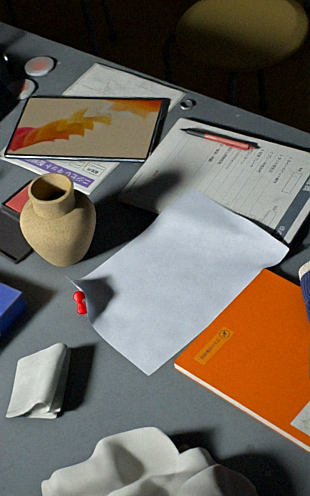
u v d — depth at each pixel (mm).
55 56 1954
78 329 1479
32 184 1503
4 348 1473
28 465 1332
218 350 1402
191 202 1609
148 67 3107
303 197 1585
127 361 1428
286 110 2883
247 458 1296
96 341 1460
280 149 1667
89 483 1269
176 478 1234
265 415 1320
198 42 2406
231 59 2351
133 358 1429
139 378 1405
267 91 2952
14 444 1357
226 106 1783
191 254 1551
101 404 1383
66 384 1414
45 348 1463
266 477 1274
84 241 1521
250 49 2360
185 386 1385
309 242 1537
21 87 1888
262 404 1332
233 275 1511
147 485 1237
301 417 1311
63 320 1495
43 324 1495
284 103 2905
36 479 1316
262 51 2351
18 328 1496
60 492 1268
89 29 2847
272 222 1556
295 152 1658
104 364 1429
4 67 1951
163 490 1248
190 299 1490
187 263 1539
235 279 1504
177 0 3336
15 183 1717
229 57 2355
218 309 1470
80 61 1932
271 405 1330
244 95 2954
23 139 1780
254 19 2439
